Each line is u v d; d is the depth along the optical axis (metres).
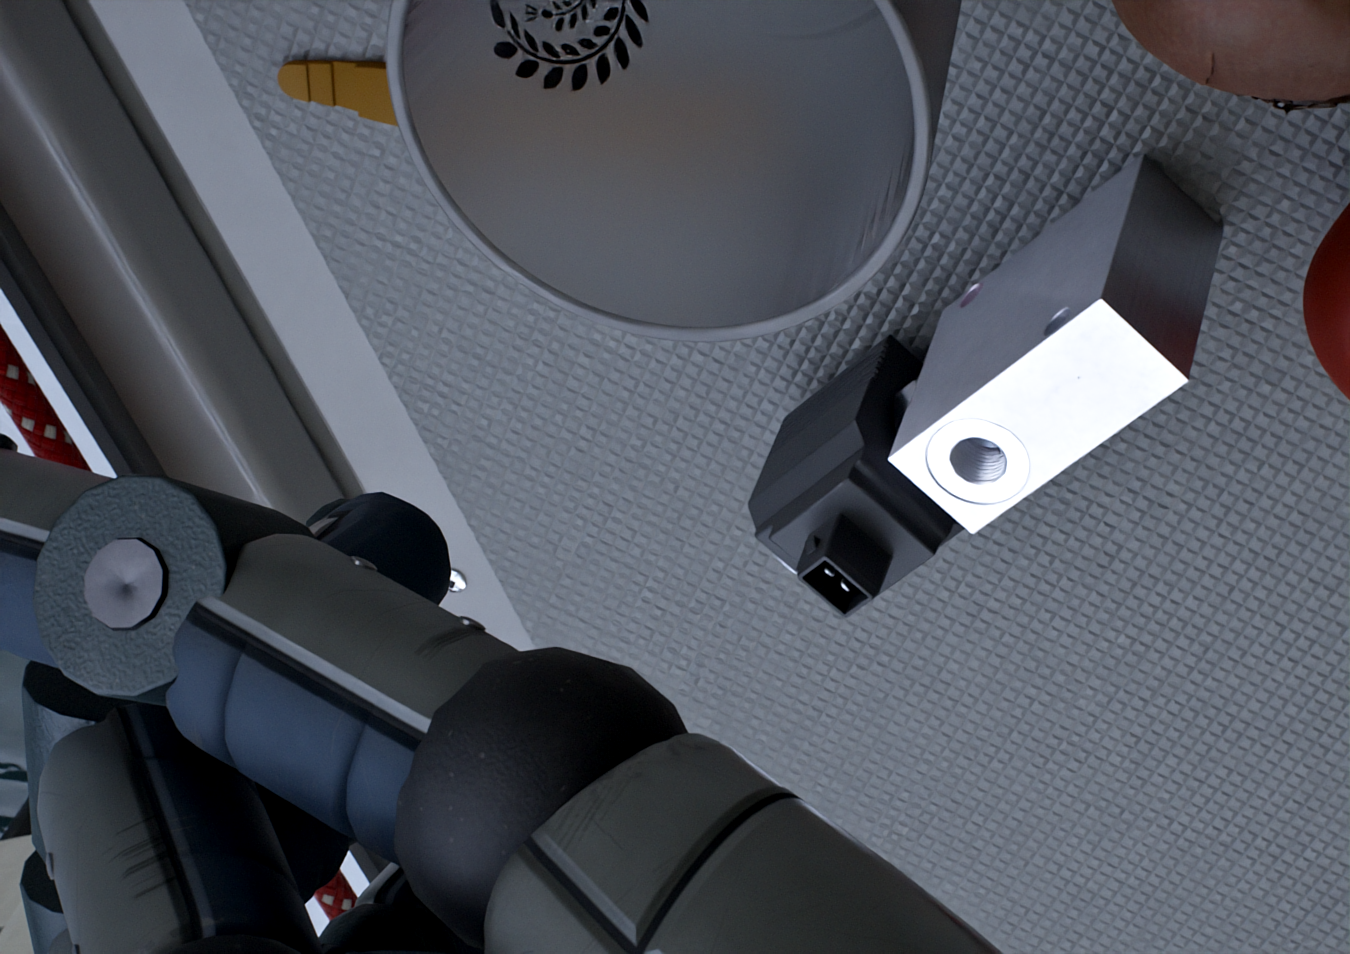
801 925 0.177
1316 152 0.581
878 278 0.627
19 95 0.673
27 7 0.671
